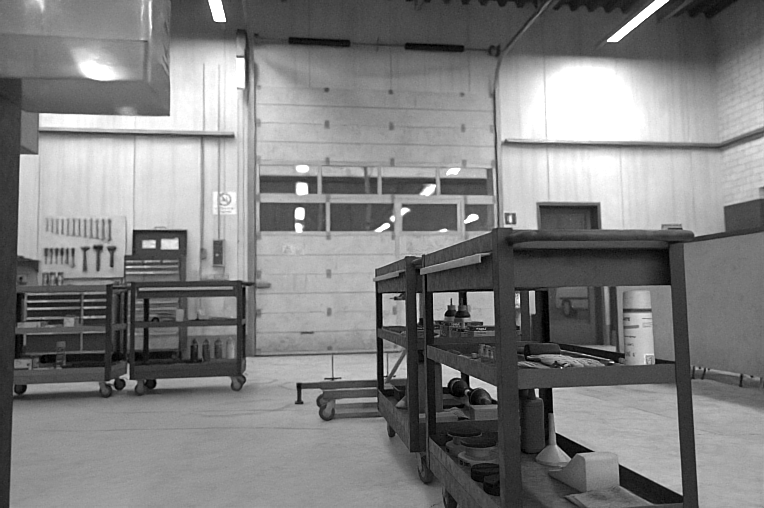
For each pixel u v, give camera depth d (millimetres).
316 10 8285
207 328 7735
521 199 8525
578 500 1491
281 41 8176
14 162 1288
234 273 7841
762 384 4402
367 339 7983
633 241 1404
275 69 8134
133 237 7633
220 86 8003
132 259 7252
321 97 8145
